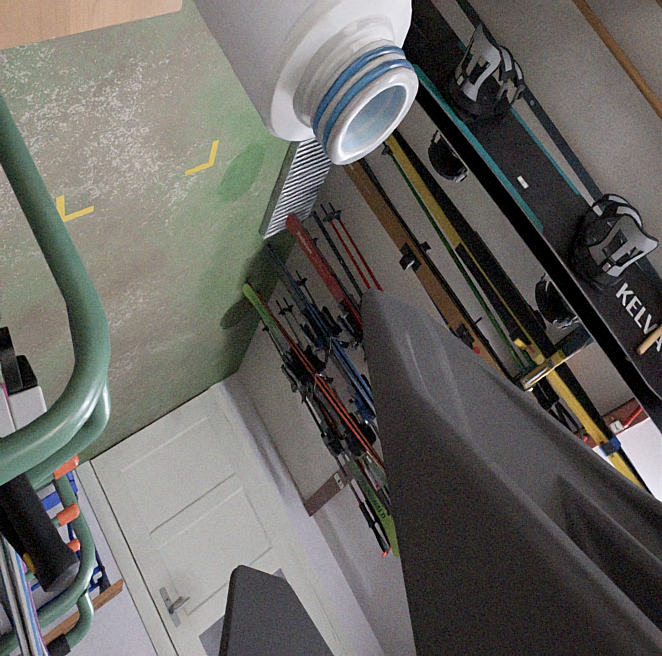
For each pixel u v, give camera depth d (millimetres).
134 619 3779
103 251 2266
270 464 4468
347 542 4114
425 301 2695
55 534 492
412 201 2555
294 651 116
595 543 66
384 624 4075
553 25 1833
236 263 3112
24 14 444
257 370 4362
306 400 3656
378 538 3478
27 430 423
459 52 1895
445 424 60
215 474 4274
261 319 3764
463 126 1747
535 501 68
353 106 223
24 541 488
